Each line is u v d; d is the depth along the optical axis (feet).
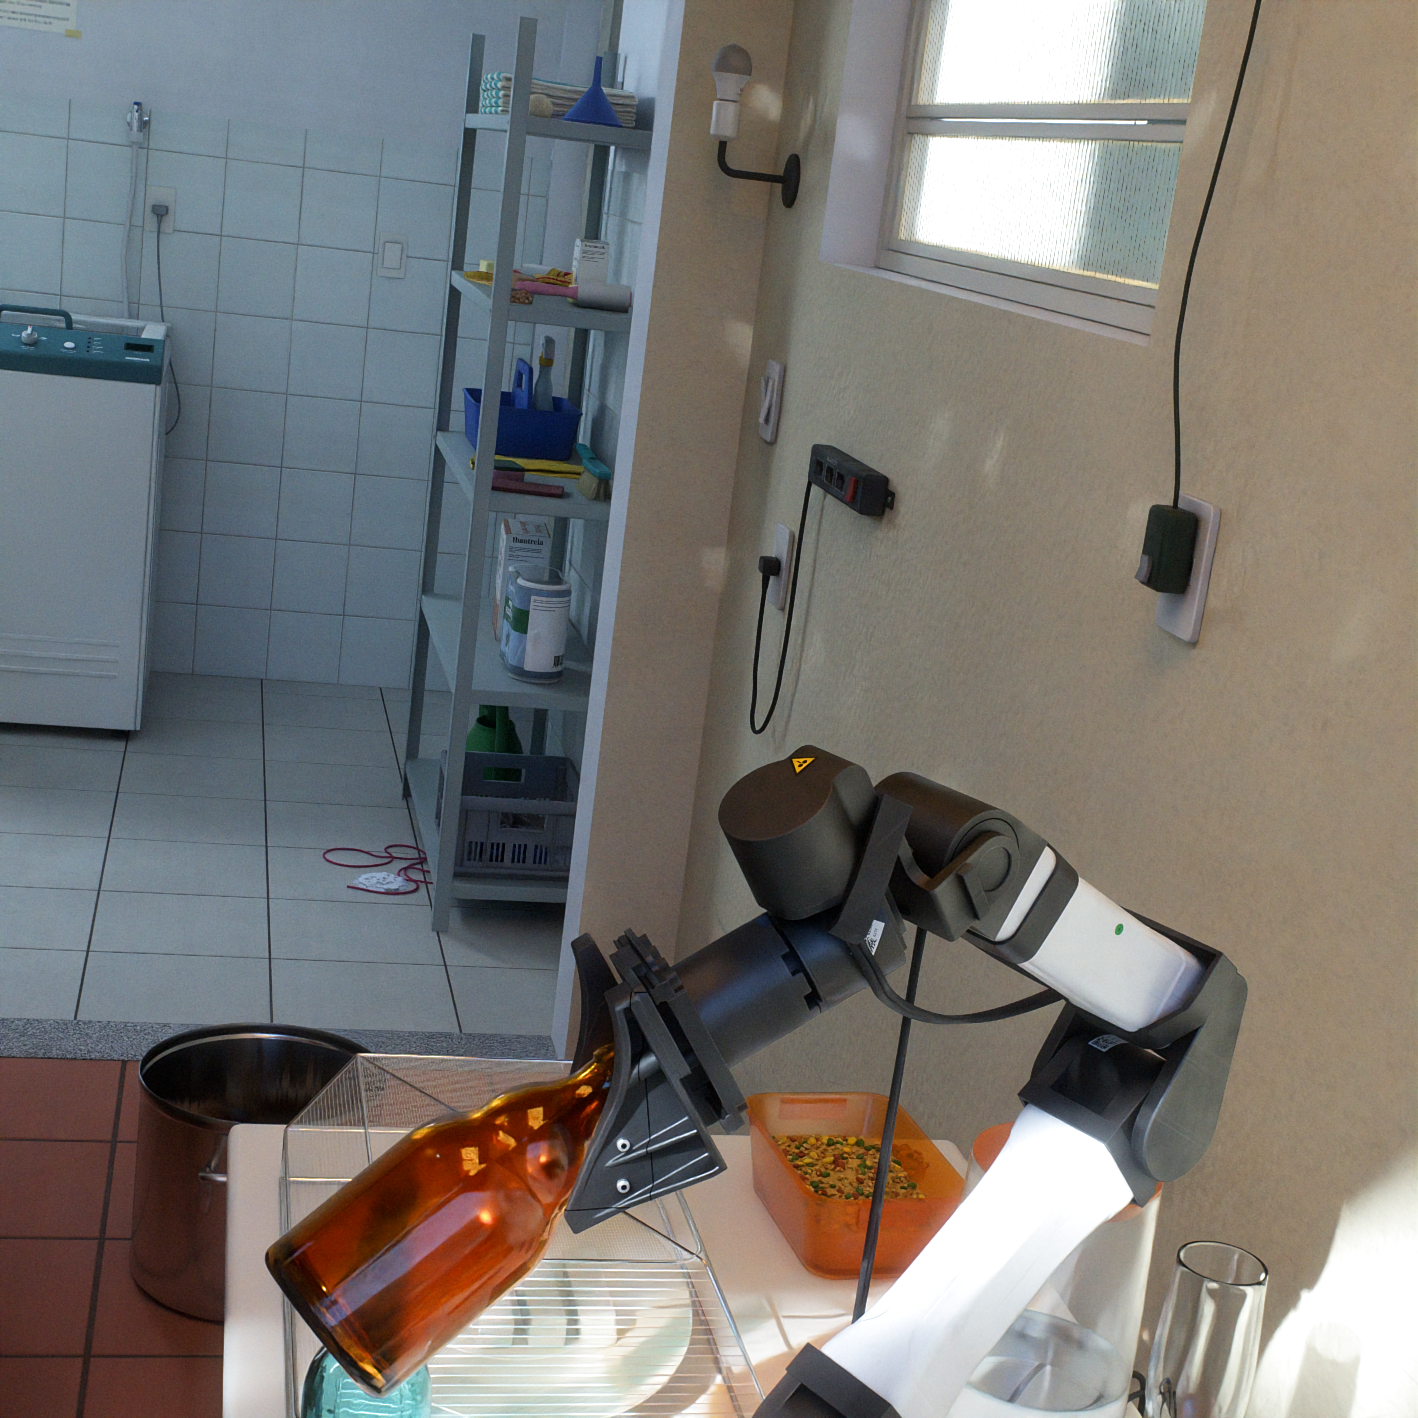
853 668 9.210
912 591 8.503
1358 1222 5.008
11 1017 12.083
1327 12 5.536
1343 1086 5.112
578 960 3.545
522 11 18.891
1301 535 5.486
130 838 15.241
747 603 11.106
